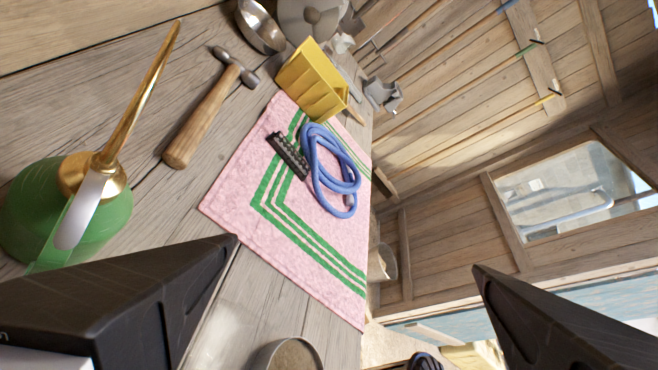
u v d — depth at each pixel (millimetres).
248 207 446
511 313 75
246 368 340
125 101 366
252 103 581
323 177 614
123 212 236
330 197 654
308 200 581
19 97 280
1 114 264
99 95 343
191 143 388
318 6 714
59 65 322
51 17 269
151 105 393
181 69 467
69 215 168
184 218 360
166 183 362
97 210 212
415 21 1678
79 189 175
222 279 365
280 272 444
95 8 311
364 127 1080
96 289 53
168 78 437
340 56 1242
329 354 452
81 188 176
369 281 2148
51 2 255
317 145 714
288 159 569
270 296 412
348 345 495
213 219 388
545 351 61
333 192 675
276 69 726
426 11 1641
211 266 83
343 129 894
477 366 2807
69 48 329
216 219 391
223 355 326
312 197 597
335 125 858
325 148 741
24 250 216
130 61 397
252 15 722
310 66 645
